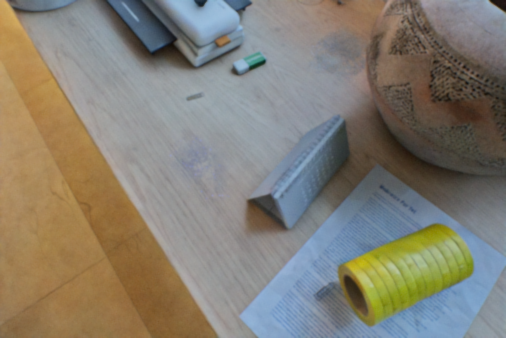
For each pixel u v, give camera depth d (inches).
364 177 19.34
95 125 20.95
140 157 19.88
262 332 15.45
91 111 21.47
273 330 15.49
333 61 23.59
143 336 41.27
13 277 44.46
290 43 24.49
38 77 61.32
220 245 17.42
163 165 19.63
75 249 46.35
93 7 26.32
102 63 23.46
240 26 22.91
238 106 21.72
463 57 12.52
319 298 16.17
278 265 16.96
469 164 14.46
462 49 12.55
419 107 14.11
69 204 49.52
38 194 50.23
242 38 23.56
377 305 13.50
